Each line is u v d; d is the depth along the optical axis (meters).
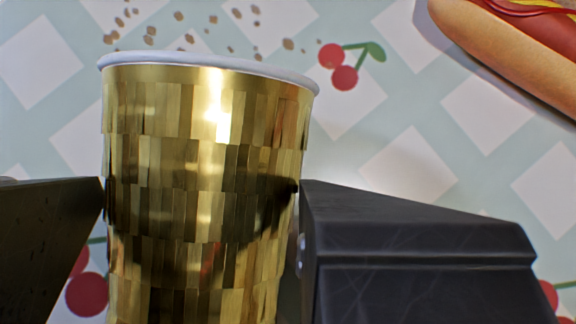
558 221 0.187
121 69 0.119
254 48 0.192
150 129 0.116
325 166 0.187
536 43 0.163
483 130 0.191
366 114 0.190
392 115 0.190
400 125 0.190
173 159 0.116
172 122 0.114
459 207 0.187
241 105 0.117
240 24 0.193
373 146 0.189
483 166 0.189
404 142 0.189
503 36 0.165
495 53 0.170
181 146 0.115
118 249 0.126
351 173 0.187
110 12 0.192
